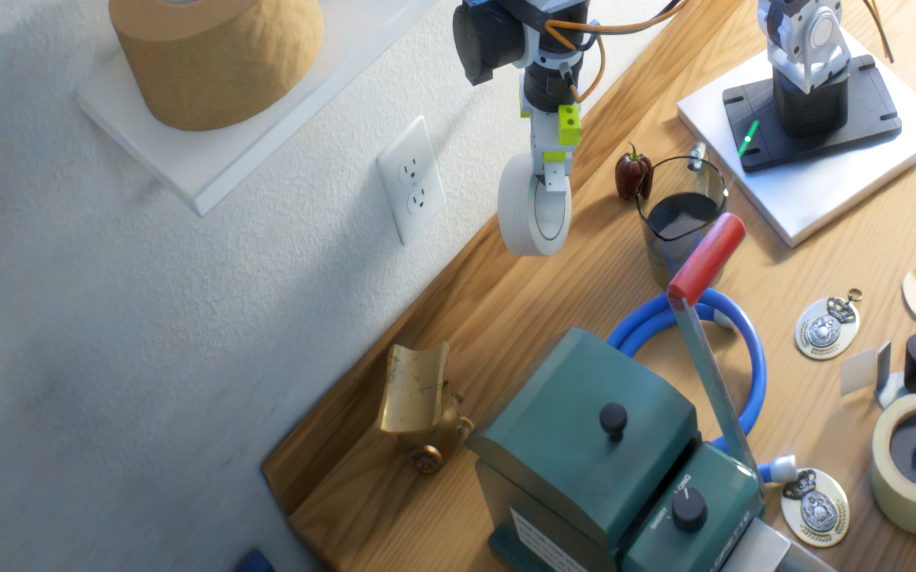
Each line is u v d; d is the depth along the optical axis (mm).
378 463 1161
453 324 1265
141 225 931
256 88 780
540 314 1272
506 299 1295
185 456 1033
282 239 1066
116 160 895
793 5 1233
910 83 1441
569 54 1097
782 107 1367
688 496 874
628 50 1462
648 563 855
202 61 753
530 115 1145
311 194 1082
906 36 1506
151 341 968
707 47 1556
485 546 1075
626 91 1426
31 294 860
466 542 1081
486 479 987
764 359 1157
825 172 1331
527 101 1136
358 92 1098
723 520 872
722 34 1571
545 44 1084
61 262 876
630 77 1428
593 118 1385
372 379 1176
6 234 830
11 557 900
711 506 882
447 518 1103
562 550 942
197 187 744
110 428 954
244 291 1043
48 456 908
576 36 1085
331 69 813
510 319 1274
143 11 772
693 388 1169
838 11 1302
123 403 959
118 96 830
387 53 1116
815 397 1137
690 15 1503
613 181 1403
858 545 1014
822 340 1180
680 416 911
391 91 1134
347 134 1100
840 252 1266
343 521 1116
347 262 1146
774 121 1392
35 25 809
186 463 1036
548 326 1258
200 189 742
